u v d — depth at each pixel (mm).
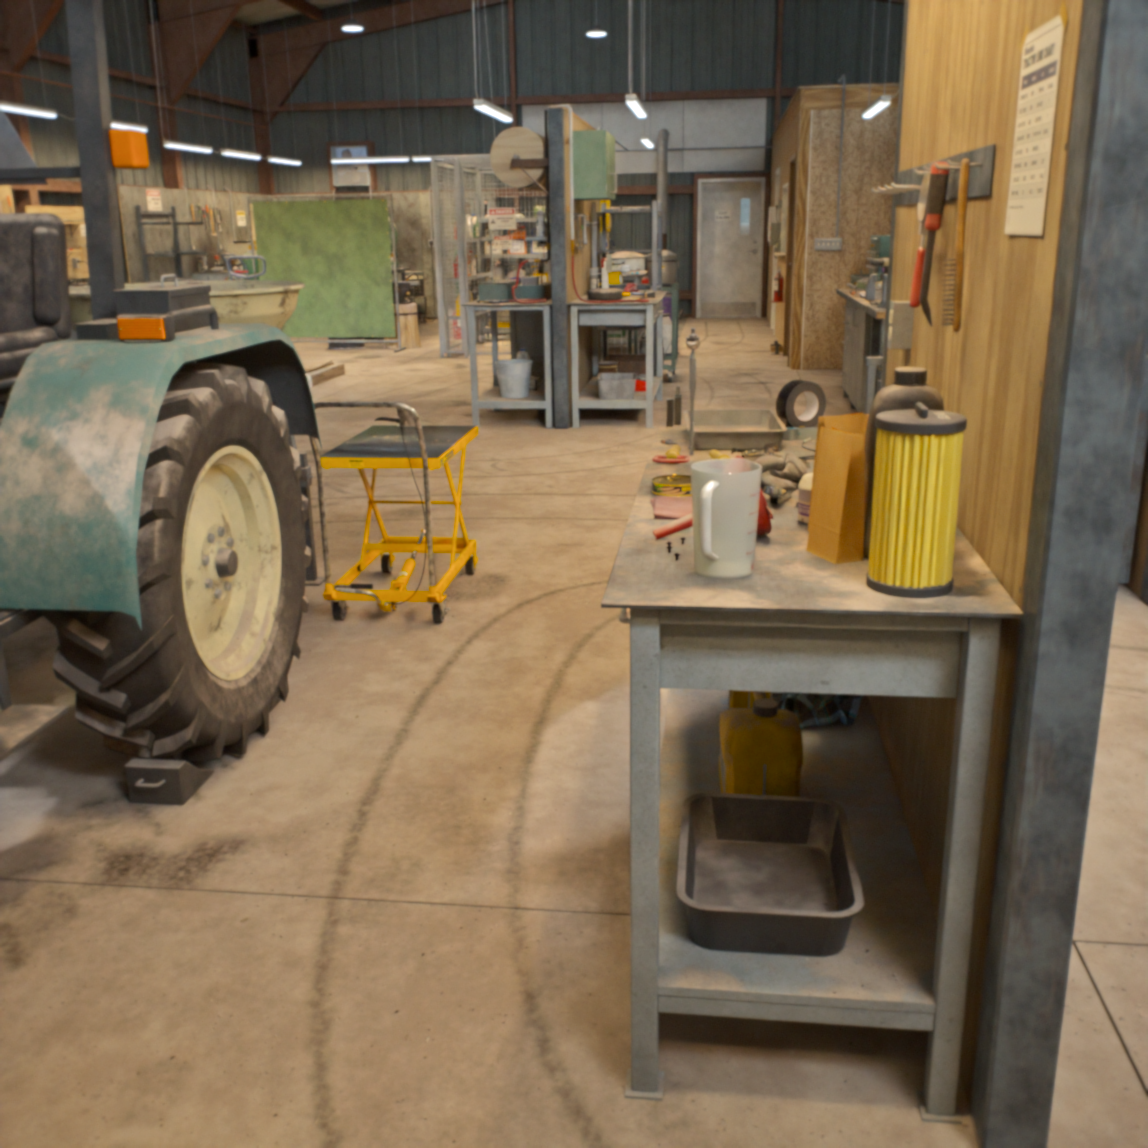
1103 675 1574
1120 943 2363
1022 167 1685
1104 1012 2155
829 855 2271
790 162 12178
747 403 9482
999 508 1787
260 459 3330
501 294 8537
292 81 17980
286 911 2517
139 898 2576
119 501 2538
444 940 2405
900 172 2849
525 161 7971
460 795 3017
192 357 2791
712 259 18074
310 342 14108
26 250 3209
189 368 3069
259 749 3305
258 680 3321
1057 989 1722
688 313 18362
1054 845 1655
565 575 4901
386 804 2977
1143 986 2226
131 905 2550
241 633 3371
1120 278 1425
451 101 17679
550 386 8389
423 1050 2085
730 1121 1908
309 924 2468
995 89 1875
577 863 2686
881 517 1689
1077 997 2197
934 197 2175
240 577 3435
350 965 2329
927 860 2324
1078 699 1588
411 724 3454
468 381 11130
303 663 3955
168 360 2687
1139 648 3963
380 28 17593
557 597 4612
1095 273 1427
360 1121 1922
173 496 2753
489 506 6134
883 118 10840
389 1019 2168
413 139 18105
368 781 3102
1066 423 1483
